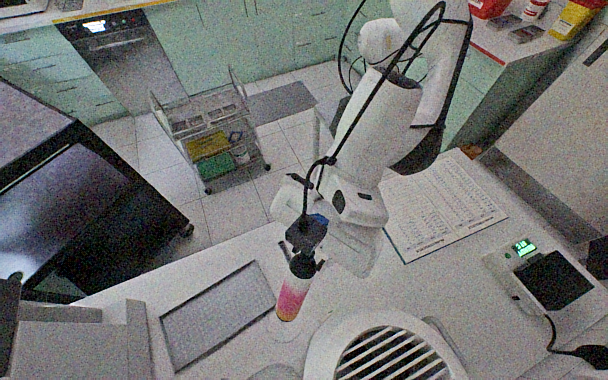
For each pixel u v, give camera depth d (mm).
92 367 437
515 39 1357
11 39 1638
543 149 1580
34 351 358
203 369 592
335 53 2776
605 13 1273
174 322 647
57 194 1143
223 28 2109
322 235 303
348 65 2837
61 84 1947
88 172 1211
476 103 1541
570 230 1621
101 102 2172
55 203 1117
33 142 799
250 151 1939
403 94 257
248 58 2407
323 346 308
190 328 639
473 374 579
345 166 297
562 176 1544
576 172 1471
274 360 600
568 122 1413
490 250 738
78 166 1232
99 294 688
